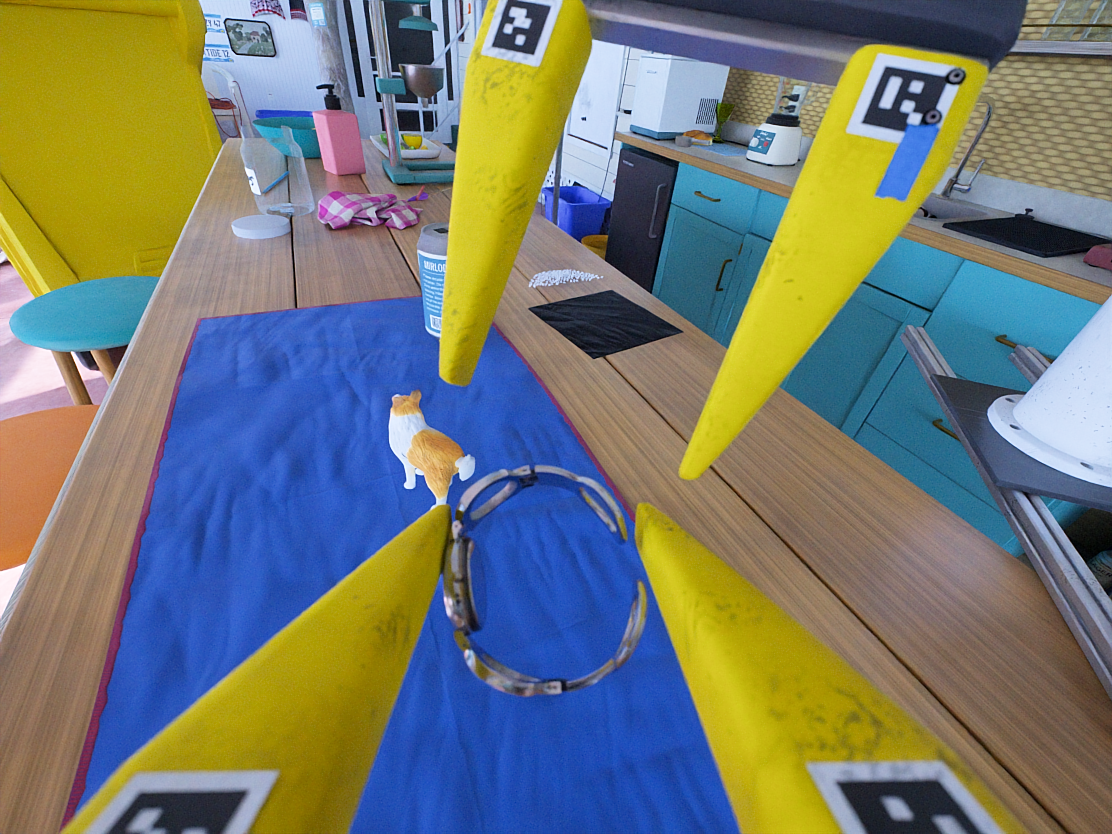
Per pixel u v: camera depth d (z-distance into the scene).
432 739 0.239
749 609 0.090
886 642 0.299
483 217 0.127
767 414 0.484
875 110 0.102
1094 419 0.385
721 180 1.807
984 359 1.170
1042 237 1.188
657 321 0.636
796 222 0.108
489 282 0.131
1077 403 0.392
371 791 0.221
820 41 0.110
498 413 0.454
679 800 0.226
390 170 1.129
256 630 0.276
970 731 0.263
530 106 0.123
